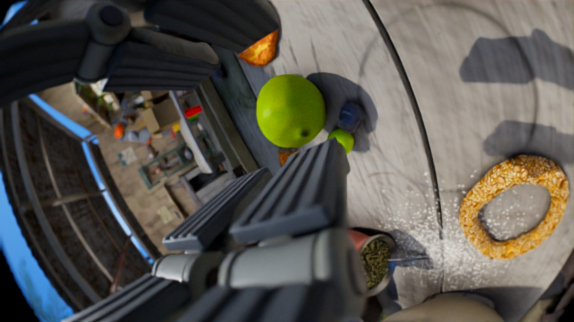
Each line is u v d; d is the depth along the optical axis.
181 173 3.573
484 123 0.098
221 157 1.517
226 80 0.321
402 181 0.173
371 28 0.130
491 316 0.078
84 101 1.210
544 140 0.060
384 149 0.173
